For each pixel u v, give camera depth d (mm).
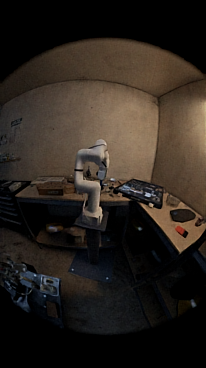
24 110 679
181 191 862
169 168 1062
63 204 723
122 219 1582
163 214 610
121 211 1633
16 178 1062
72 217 1422
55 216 1449
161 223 513
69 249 1055
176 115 742
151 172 1446
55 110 848
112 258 1000
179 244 330
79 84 726
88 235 659
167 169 1102
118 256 1044
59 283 442
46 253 877
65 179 1196
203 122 401
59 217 1422
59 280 474
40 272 573
